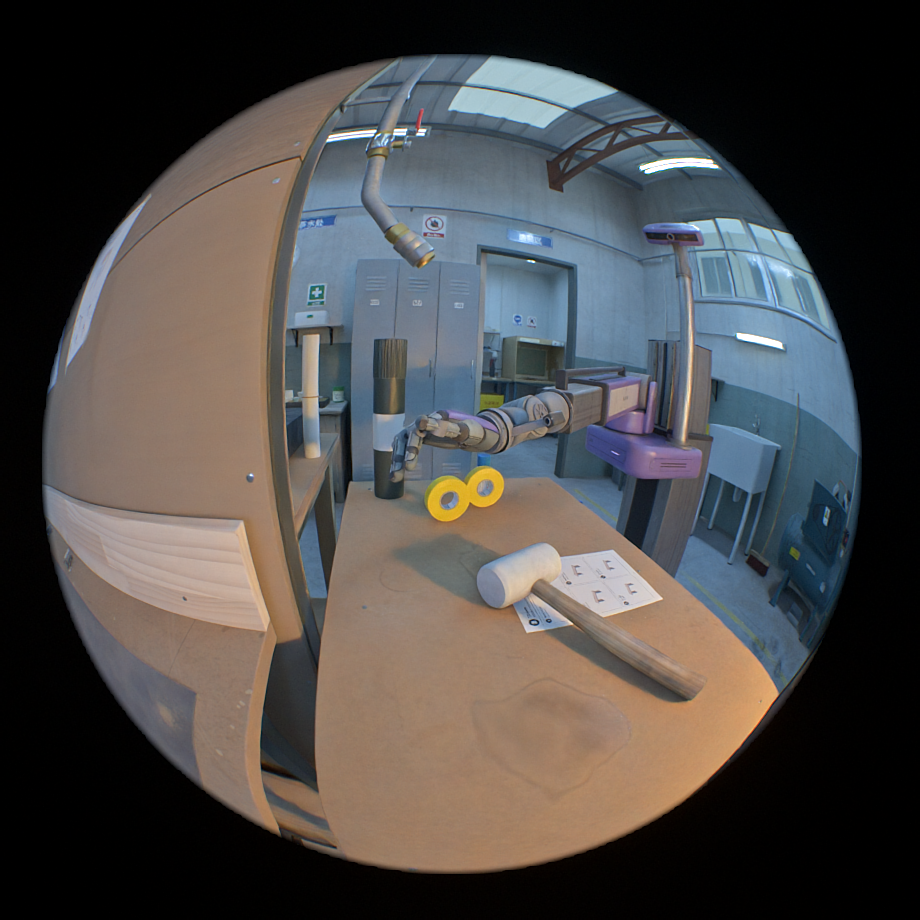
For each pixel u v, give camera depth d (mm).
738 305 1677
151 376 215
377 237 2363
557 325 4997
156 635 204
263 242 209
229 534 247
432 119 1669
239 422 253
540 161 2286
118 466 224
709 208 1398
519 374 5189
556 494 756
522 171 2320
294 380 2597
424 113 1530
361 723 216
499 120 1642
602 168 2131
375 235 2354
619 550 515
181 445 244
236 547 251
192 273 197
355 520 592
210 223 181
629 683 251
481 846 66
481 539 552
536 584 378
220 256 201
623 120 747
